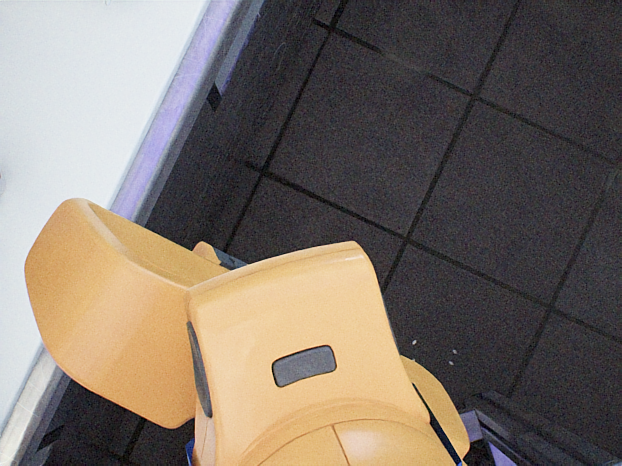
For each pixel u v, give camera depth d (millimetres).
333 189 1756
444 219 1756
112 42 832
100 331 492
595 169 1758
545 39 1766
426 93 1762
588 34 1766
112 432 1535
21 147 829
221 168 1358
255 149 1758
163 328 496
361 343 455
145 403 509
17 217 827
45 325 504
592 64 1764
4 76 830
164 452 1741
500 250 1754
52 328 500
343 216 1754
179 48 832
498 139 1760
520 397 1744
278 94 1762
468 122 1761
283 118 1760
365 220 1756
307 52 1764
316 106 1760
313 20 1603
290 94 1762
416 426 458
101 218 529
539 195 1757
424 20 1767
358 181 1756
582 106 1762
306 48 1764
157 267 496
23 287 825
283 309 446
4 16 832
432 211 1756
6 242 826
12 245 826
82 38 832
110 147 829
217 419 449
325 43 1766
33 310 514
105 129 829
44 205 827
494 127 1761
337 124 1759
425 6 1768
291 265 450
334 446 437
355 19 1767
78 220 513
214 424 450
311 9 1512
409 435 449
